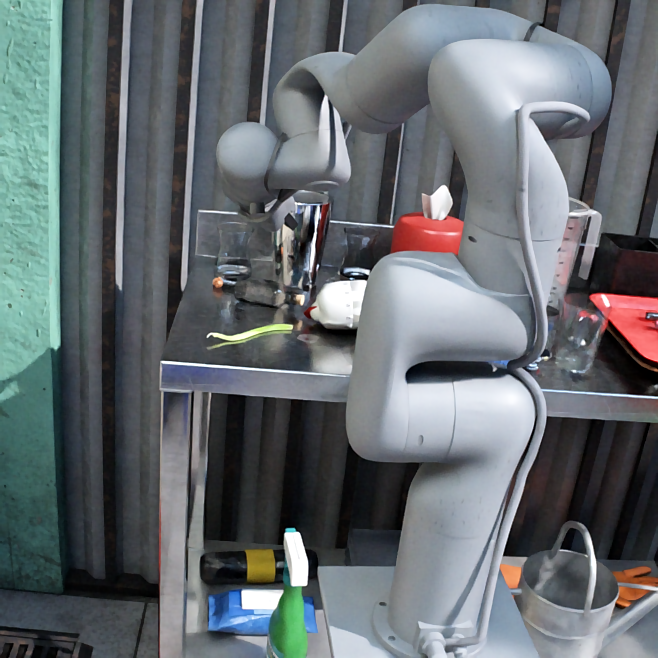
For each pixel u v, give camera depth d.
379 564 1.620
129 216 1.601
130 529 1.866
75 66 1.492
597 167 1.549
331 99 0.915
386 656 0.891
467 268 0.747
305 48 1.474
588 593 1.361
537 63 0.710
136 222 1.606
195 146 1.556
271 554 1.643
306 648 1.366
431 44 0.783
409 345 0.737
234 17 1.452
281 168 1.019
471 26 0.798
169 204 1.567
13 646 1.672
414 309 0.726
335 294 1.237
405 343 0.735
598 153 1.539
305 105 1.021
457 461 0.815
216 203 1.588
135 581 1.889
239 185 1.045
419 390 0.784
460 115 0.689
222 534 1.826
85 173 1.550
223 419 1.737
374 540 1.685
